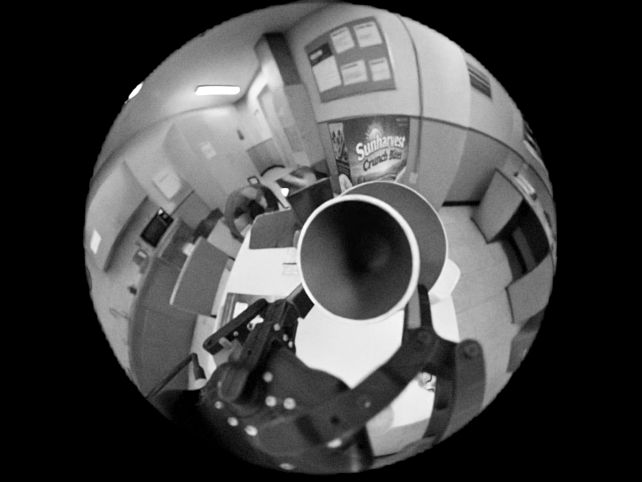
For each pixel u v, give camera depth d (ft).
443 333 0.491
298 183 0.703
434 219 0.286
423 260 0.325
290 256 1.255
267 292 1.078
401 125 0.585
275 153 10.244
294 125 4.399
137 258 1.711
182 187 4.038
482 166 1.852
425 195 3.355
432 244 0.302
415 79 1.056
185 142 2.814
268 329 0.164
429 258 0.309
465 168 2.246
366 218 0.336
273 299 0.989
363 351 0.619
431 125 1.764
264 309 0.256
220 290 4.156
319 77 2.460
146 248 2.258
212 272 1.940
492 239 1.965
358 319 0.213
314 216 0.266
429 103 1.352
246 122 8.153
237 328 0.195
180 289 1.248
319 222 0.293
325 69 2.064
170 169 3.152
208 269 1.874
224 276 4.576
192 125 2.760
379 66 1.251
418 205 0.319
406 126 0.599
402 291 0.180
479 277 1.902
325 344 0.710
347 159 0.674
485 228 2.210
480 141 1.301
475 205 3.170
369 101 2.420
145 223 2.394
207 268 1.859
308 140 4.846
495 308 1.138
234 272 1.343
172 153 2.962
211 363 0.654
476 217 2.605
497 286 1.397
